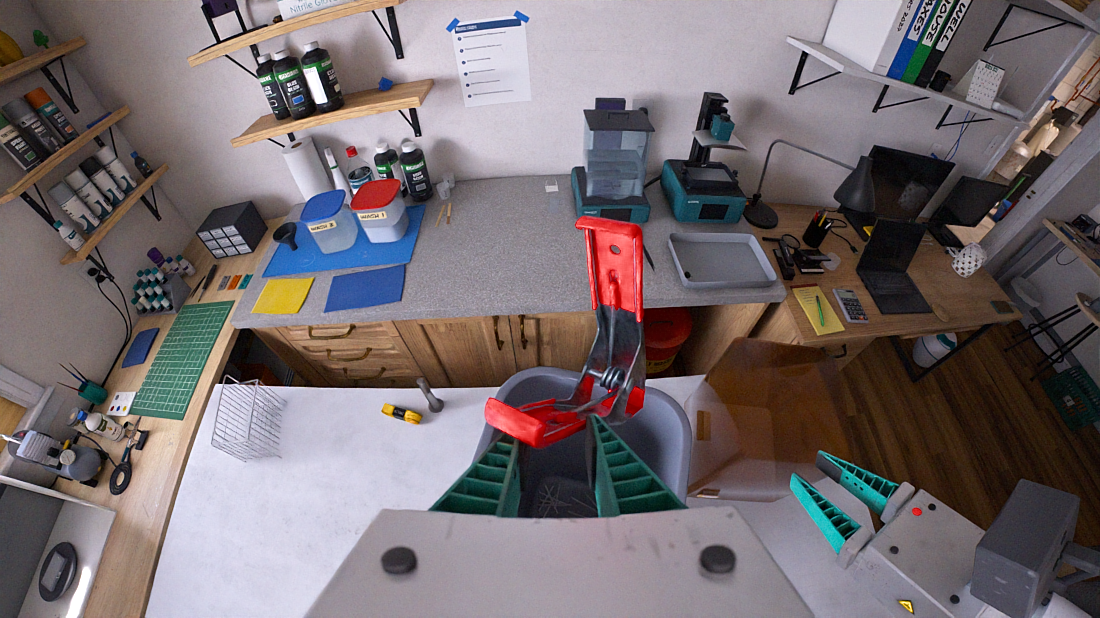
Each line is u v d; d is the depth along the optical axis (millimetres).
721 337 1352
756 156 1226
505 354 1203
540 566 53
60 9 517
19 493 475
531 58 963
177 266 1123
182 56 758
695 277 975
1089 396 1207
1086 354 1282
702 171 1081
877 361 1698
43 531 511
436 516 66
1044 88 747
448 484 699
